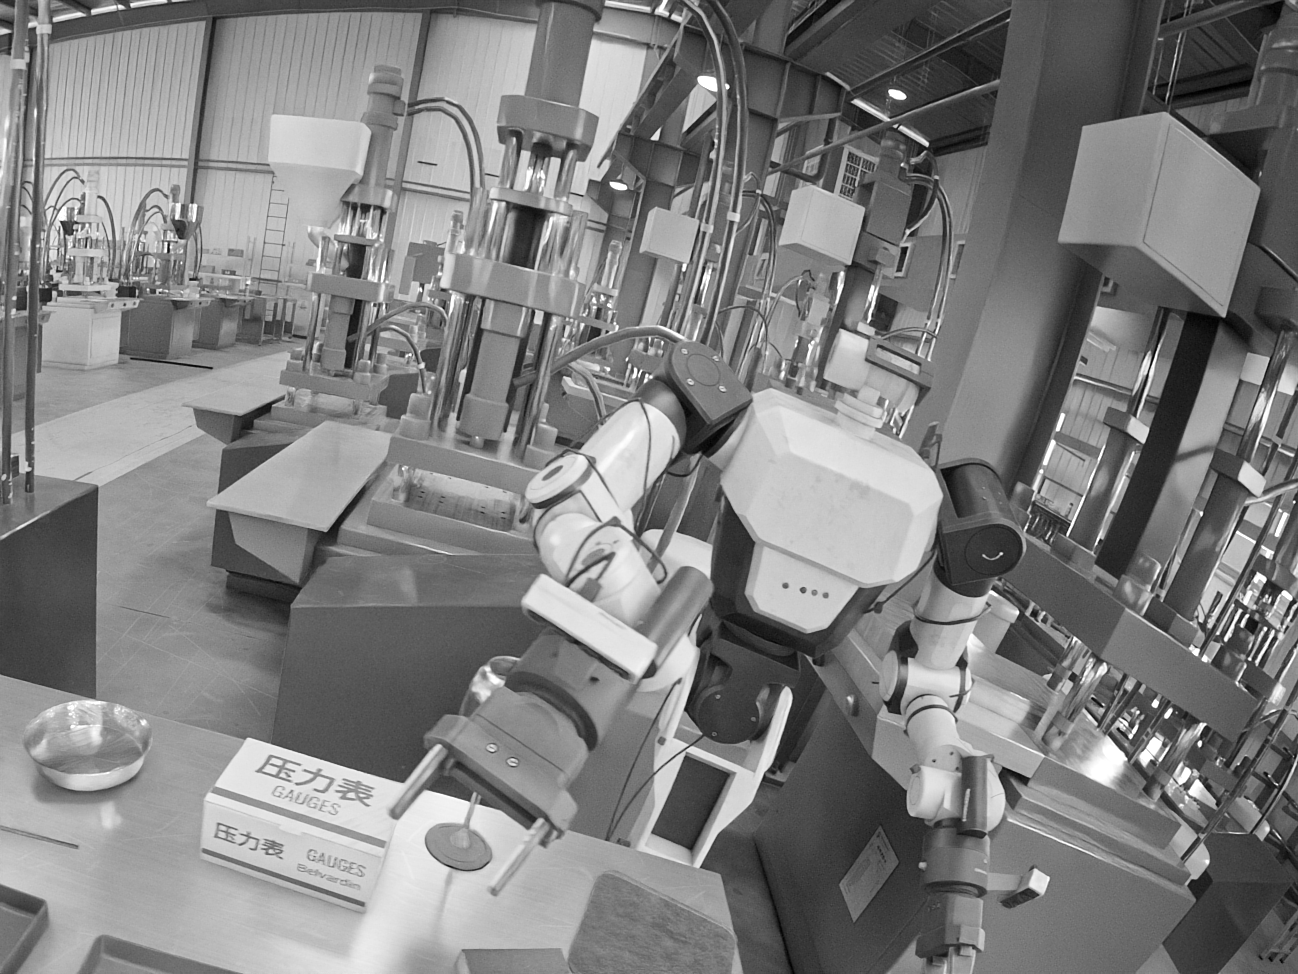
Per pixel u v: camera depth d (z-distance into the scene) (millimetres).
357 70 11839
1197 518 4298
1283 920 2162
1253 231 500
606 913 801
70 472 4471
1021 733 1204
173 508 4094
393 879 810
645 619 526
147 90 12913
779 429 733
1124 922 1151
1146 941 1148
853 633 1424
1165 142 512
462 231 13434
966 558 713
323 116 12603
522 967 700
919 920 1372
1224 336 686
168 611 3060
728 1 3678
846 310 2831
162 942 702
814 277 6641
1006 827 1161
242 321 11126
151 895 747
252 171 13540
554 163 12060
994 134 1298
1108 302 2189
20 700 981
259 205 14096
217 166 13617
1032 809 1155
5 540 1487
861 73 7909
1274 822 3233
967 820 694
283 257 14686
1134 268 751
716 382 777
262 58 12052
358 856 724
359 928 749
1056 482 6607
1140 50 760
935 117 7788
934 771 756
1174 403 867
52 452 4816
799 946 1867
